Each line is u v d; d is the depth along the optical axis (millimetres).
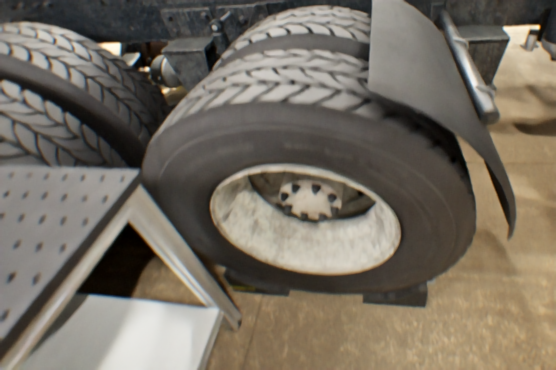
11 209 620
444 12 1229
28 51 1136
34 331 483
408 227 835
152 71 1631
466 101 746
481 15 1244
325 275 1080
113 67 1270
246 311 1185
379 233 1011
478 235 1343
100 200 617
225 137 681
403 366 1009
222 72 790
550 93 2104
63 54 1171
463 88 815
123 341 953
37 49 1143
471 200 754
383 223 1001
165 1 1371
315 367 1028
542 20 1238
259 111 644
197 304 1222
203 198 865
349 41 904
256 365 1047
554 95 2083
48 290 491
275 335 1112
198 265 897
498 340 1040
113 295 1281
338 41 905
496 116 723
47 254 530
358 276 1045
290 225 1145
